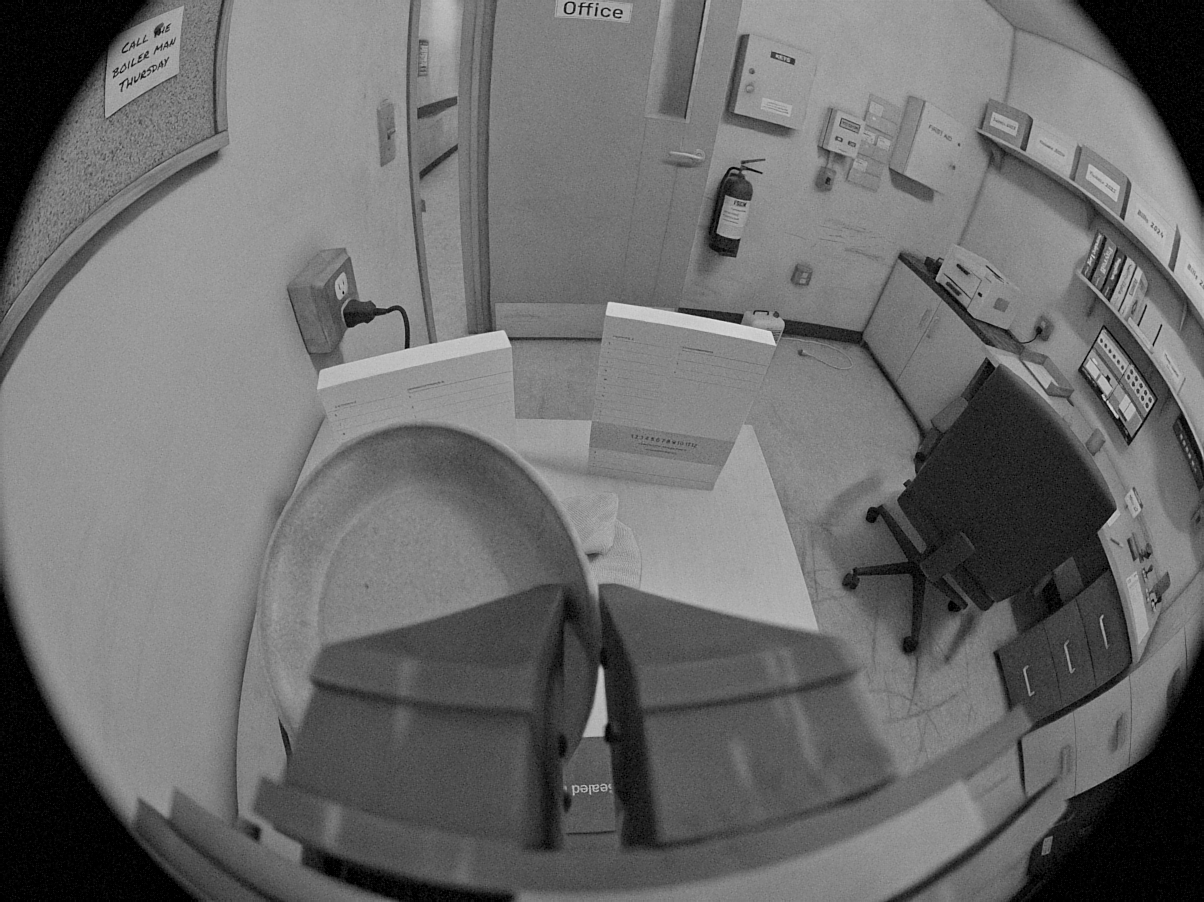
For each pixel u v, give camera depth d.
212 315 0.267
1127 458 0.869
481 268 1.889
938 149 1.458
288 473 0.424
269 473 0.382
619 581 0.406
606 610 0.087
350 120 0.438
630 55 1.215
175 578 0.208
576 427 0.551
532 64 1.207
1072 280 1.166
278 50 0.218
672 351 0.371
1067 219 1.087
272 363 0.383
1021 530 0.722
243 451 0.333
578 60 1.216
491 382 0.326
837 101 1.477
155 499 0.197
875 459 1.860
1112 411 0.952
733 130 1.637
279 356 0.396
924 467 1.026
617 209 1.712
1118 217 0.619
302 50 0.259
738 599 0.411
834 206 1.909
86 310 0.106
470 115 1.362
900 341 2.169
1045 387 1.240
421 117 3.756
